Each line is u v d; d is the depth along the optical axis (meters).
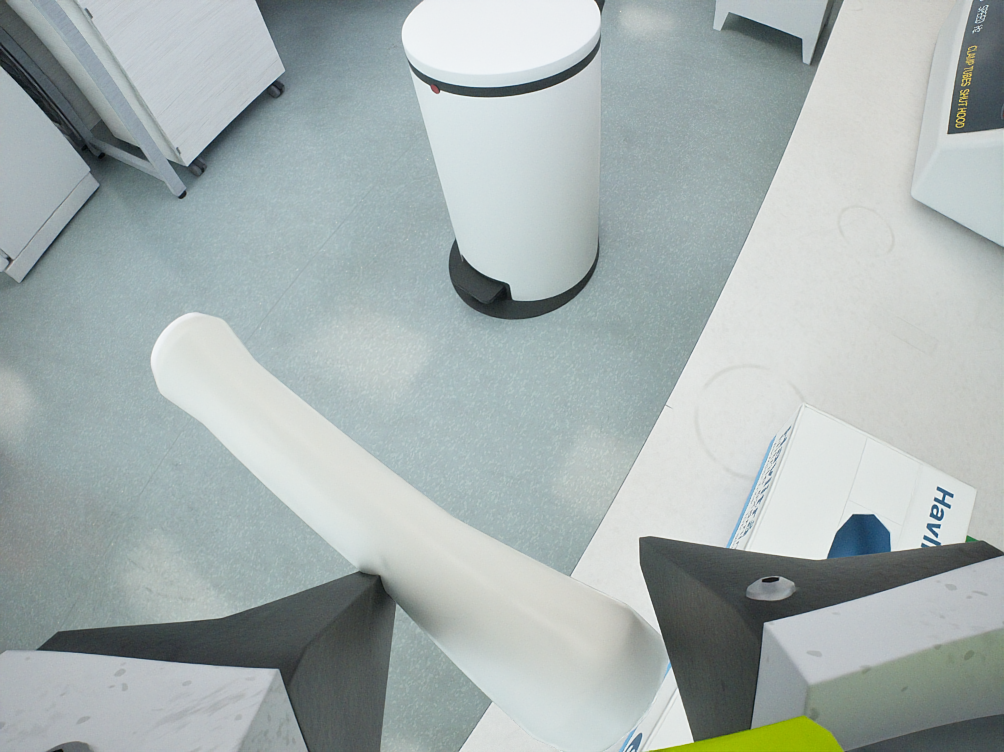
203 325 0.113
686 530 0.364
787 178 0.475
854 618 0.051
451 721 1.105
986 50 0.410
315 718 0.060
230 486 1.371
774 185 0.473
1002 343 0.389
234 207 1.768
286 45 2.159
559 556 1.233
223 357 0.112
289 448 0.106
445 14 0.959
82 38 1.223
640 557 0.115
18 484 1.432
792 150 0.489
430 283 1.555
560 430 1.352
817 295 0.424
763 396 0.396
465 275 1.458
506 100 0.932
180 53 1.510
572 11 0.930
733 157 1.647
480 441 1.360
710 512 0.367
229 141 1.922
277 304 1.582
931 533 0.276
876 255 0.434
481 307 1.499
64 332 1.652
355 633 0.082
